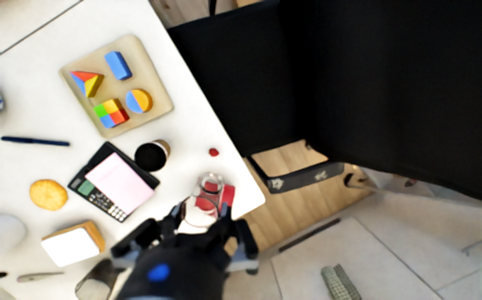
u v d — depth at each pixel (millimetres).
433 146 394
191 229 632
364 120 515
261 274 1340
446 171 381
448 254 927
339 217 1491
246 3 1012
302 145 1366
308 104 674
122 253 194
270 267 1351
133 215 601
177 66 498
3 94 481
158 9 710
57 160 536
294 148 1367
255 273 198
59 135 519
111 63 446
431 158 403
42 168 538
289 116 806
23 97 487
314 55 577
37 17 445
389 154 492
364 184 1288
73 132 520
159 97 496
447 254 929
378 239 1154
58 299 662
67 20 451
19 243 593
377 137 502
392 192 1121
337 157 621
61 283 646
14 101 487
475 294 779
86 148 534
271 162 1380
